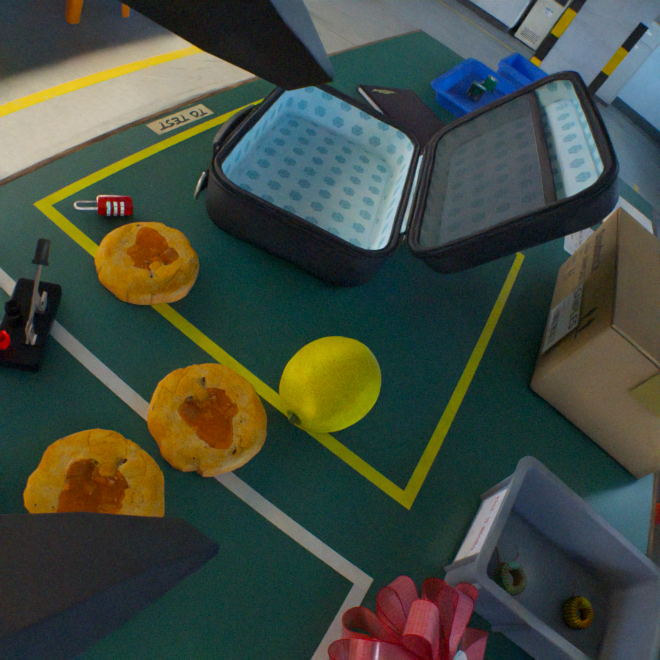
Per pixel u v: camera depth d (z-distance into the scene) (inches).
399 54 39.90
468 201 18.85
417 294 22.29
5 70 62.07
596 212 14.64
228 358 16.55
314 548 14.01
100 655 10.29
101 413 13.76
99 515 2.69
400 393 18.66
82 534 2.43
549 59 89.02
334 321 19.39
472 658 11.83
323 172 23.83
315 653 12.26
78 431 13.19
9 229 15.80
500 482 16.93
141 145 20.80
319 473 15.50
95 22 77.82
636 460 20.70
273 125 24.63
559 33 84.90
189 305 17.14
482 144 21.64
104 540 2.42
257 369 16.78
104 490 11.89
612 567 16.34
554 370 20.27
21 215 16.31
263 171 22.05
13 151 54.52
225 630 11.79
